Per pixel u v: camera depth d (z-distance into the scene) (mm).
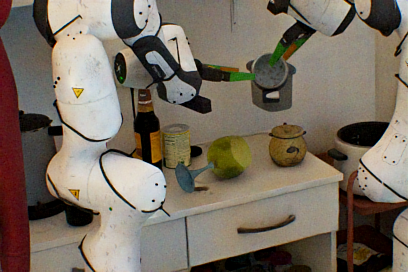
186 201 2519
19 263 2086
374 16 1848
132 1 1838
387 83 3044
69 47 1820
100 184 1919
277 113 2997
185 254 2522
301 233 2647
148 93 2574
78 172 1938
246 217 2564
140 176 1894
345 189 2798
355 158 2739
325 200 2648
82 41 1827
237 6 2843
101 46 1849
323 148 3098
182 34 2256
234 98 2925
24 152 2430
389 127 1922
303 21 2262
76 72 1821
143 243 2466
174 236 2495
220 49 2863
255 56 2914
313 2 2224
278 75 2596
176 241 2501
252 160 2751
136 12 1845
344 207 3193
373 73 3095
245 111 2952
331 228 2681
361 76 3080
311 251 2835
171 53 2128
